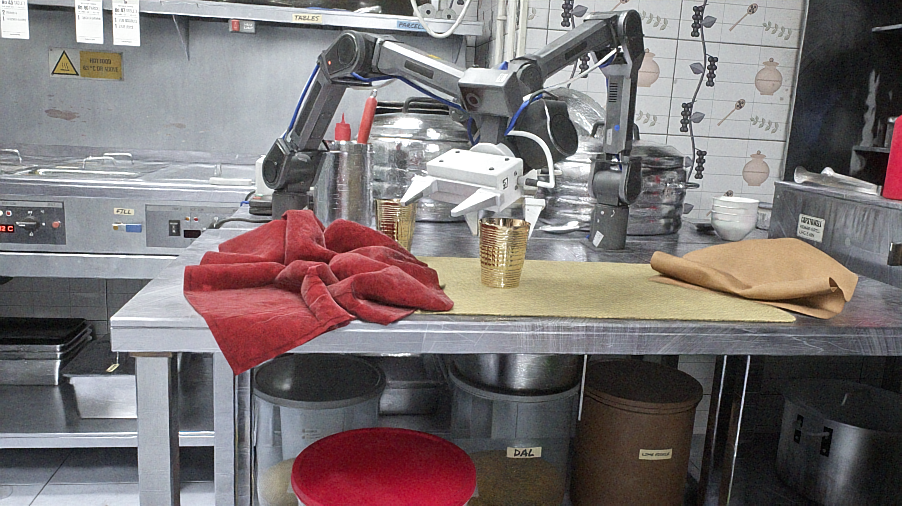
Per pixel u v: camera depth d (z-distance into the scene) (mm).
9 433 2021
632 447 1667
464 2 2656
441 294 954
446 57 2652
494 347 872
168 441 859
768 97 2139
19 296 2645
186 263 1078
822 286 965
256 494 1784
